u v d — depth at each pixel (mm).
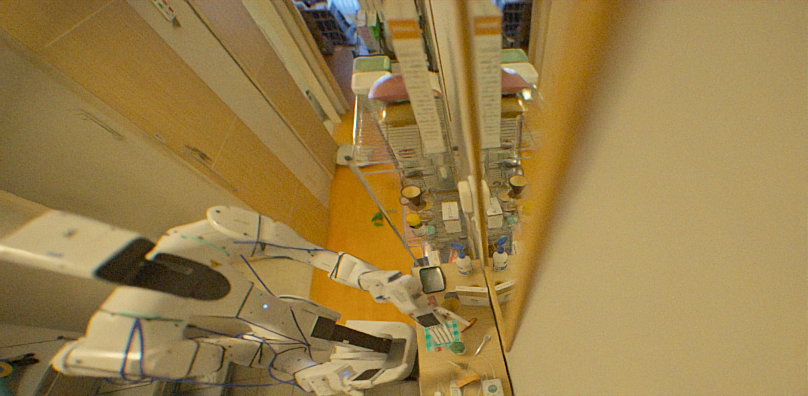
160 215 1575
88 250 351
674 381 68
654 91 55
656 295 68
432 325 688
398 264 2148
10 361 925
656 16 51
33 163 1188
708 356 56
